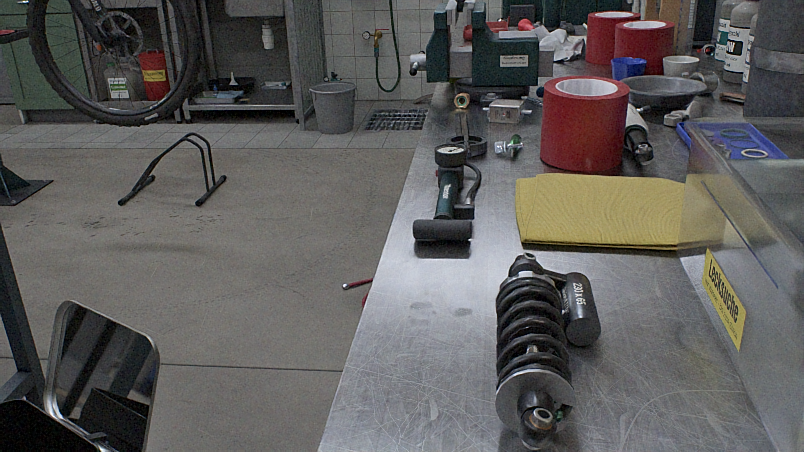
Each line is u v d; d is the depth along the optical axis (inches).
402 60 196.03
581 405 20.96
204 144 168.56
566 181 36.39
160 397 80.77
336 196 135.12
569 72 61.21
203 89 205.69
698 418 20.24
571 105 37.54
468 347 23.92
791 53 41.38
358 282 102.81
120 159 160.51
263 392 80.98
